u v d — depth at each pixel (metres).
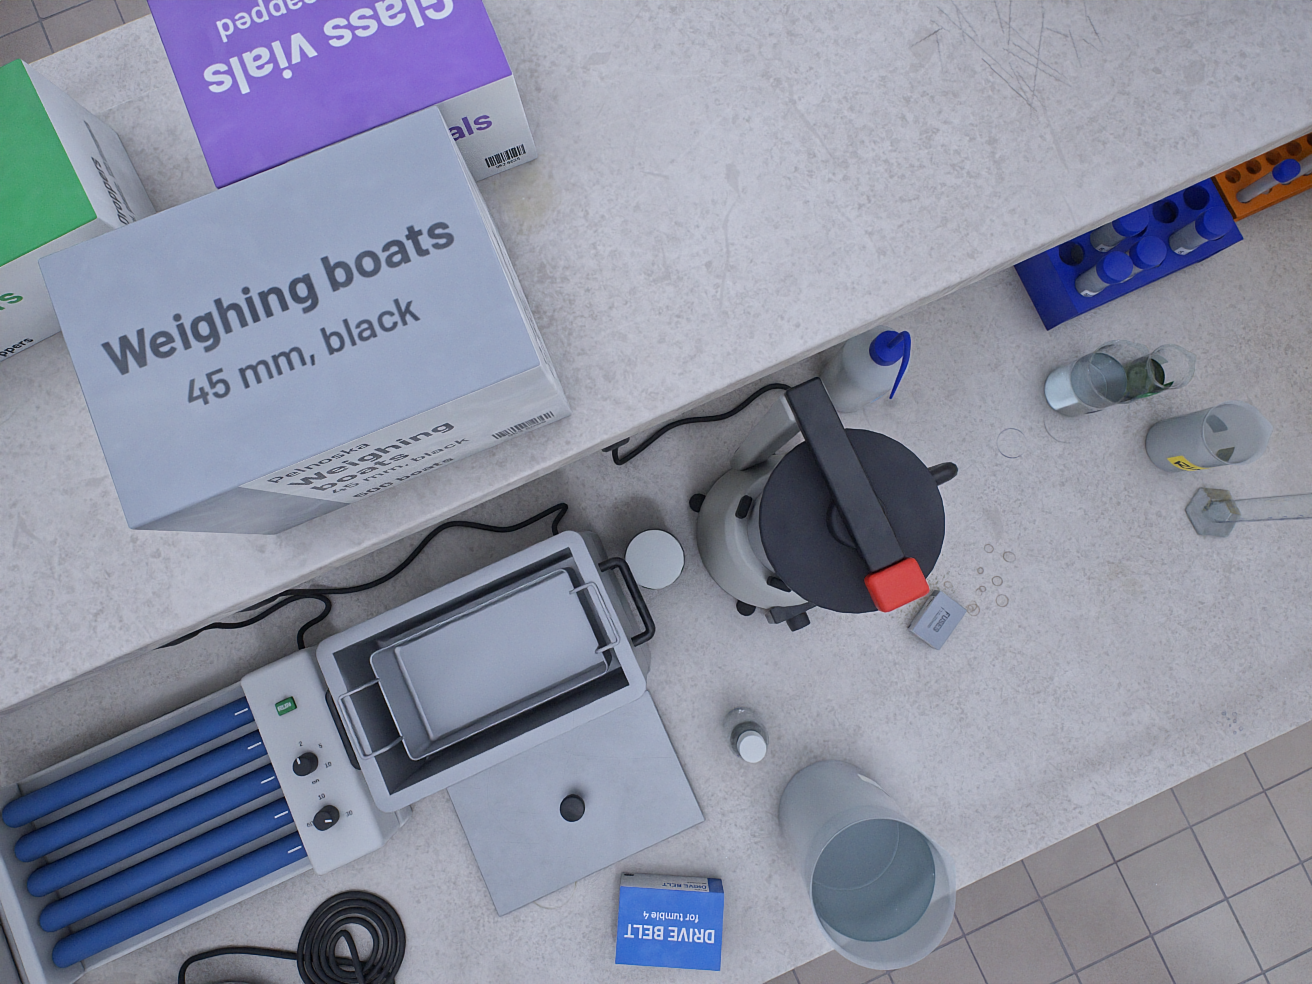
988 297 0.874
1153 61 0.424
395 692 0.680
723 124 0.421
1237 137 0.420
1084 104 0.422
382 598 0.843
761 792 0.822
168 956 0.807
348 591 0.837
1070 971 1.654
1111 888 1.671
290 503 0.349
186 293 0.299
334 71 0.345
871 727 0.828
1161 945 1.659
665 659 0.836
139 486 0.292
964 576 0.844
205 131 0.343
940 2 0.428
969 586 0.843
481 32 0.347
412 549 0.848
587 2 0.428
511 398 0.326
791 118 0.422
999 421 0.860
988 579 0.843
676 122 0.421
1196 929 1.662
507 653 0.718
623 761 0.816
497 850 0.807
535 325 0.388
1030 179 0.418
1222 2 0.428
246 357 0.297
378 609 0.842
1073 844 1.680
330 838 0.722
